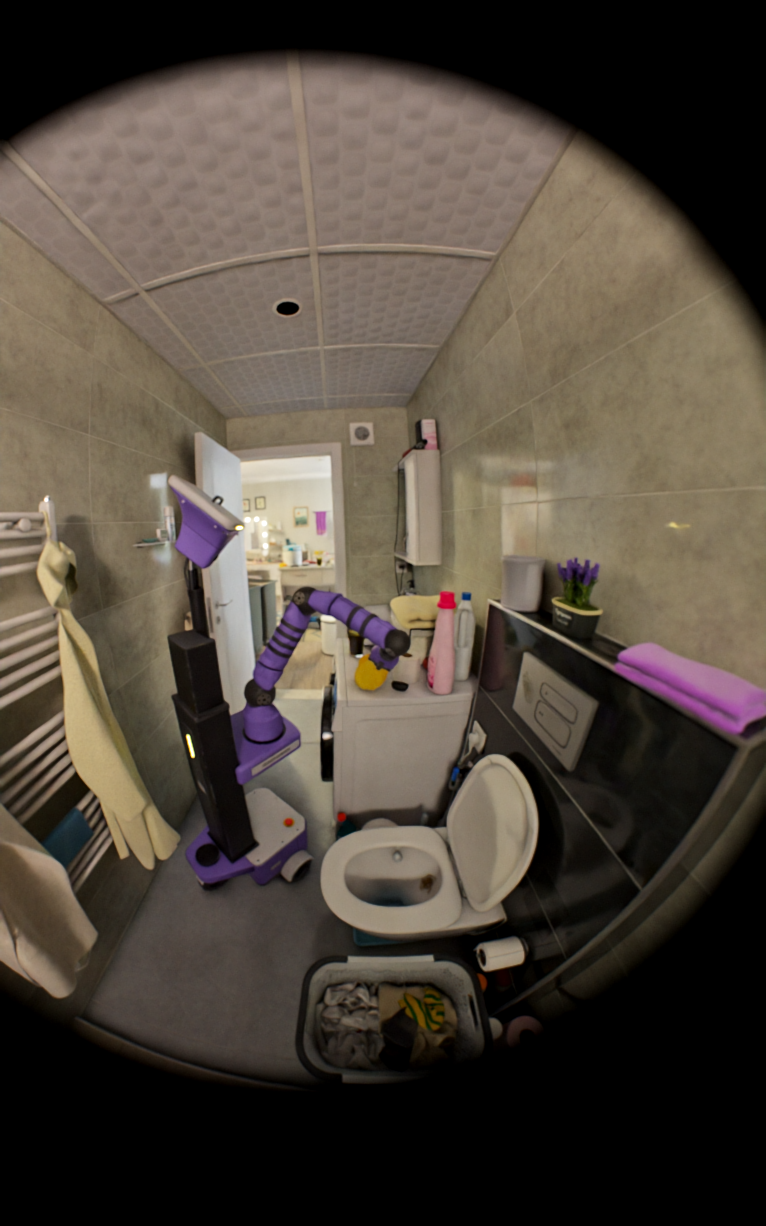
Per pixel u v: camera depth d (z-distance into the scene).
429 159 0.324
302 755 1.762
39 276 0.482
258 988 0.494
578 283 0.366
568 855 0.344
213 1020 0.378
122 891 0.699
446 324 0.994
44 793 0.501
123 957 0.528
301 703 2.384
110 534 0.965
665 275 0.189
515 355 0.675
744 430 0.163
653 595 0.353
